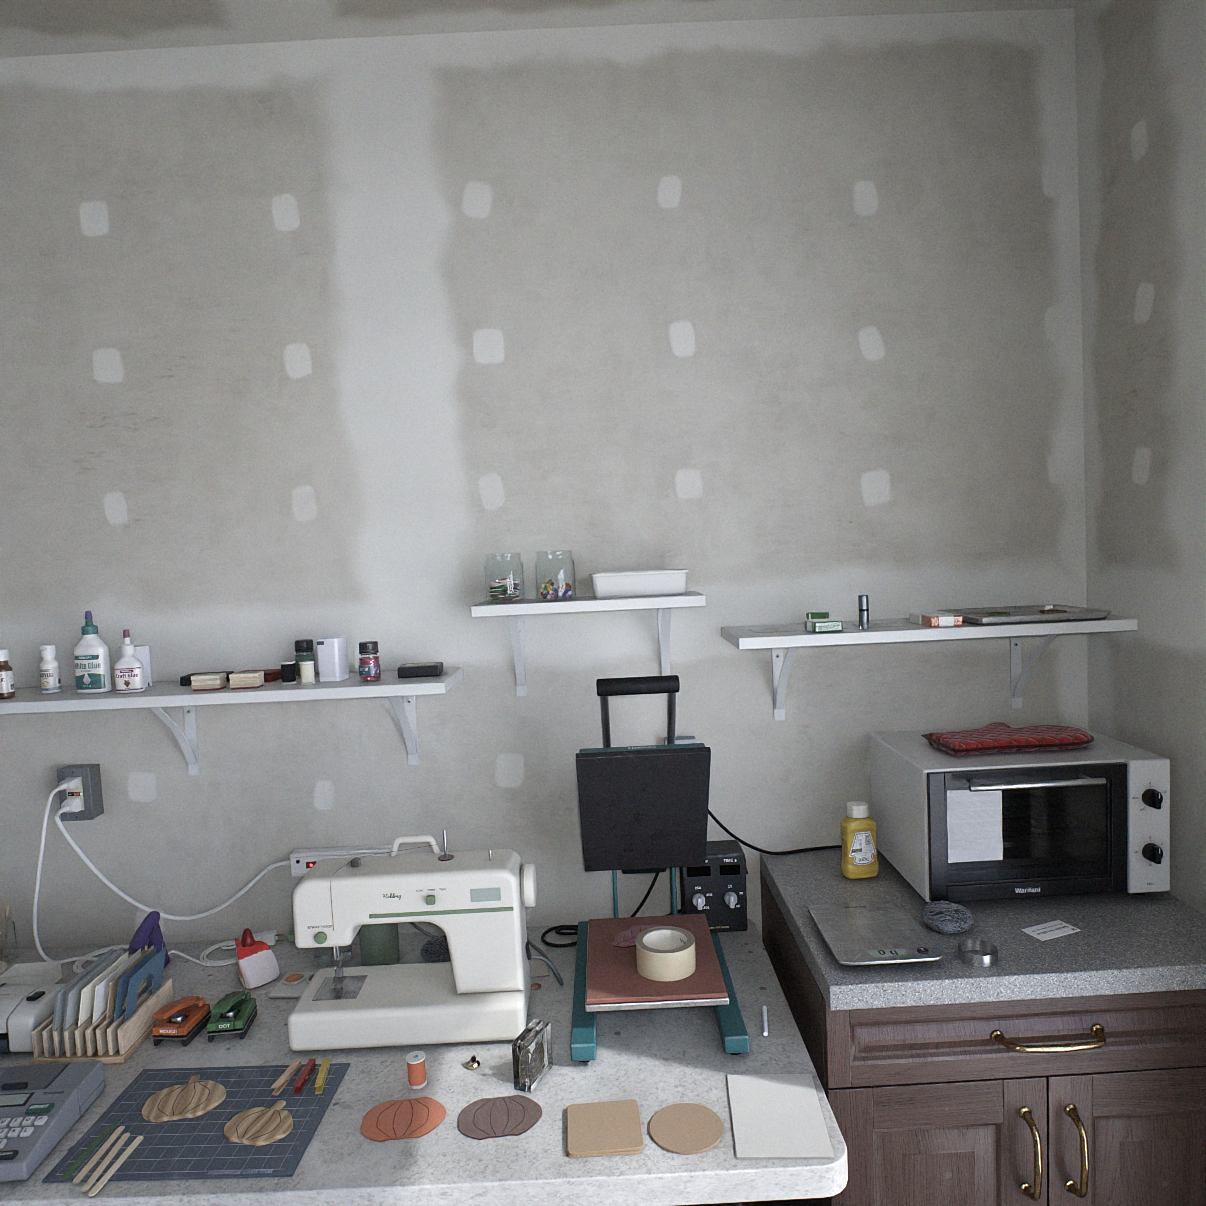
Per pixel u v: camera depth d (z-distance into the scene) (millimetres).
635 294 1799
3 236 1782
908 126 1782
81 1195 1095
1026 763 1522
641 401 1813
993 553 1837
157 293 1792
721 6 1719
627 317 1802
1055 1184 1343
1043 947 1374
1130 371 1653
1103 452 1757
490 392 1809
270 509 1821
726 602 1839
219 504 1819
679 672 1848
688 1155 1124
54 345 1797
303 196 1782
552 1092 1271
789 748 1860
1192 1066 1338
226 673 1769
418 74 1769
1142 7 1554
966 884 1517
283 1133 1191
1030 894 1515
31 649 1835
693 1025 1433
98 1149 1179
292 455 1814
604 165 1783
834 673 1850
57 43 1724
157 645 1836
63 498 1816
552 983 1597
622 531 1829
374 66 1767
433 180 1782
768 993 1524
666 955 1393
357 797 1859
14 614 1830
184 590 1830
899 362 1812
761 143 1782
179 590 1830
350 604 1834
